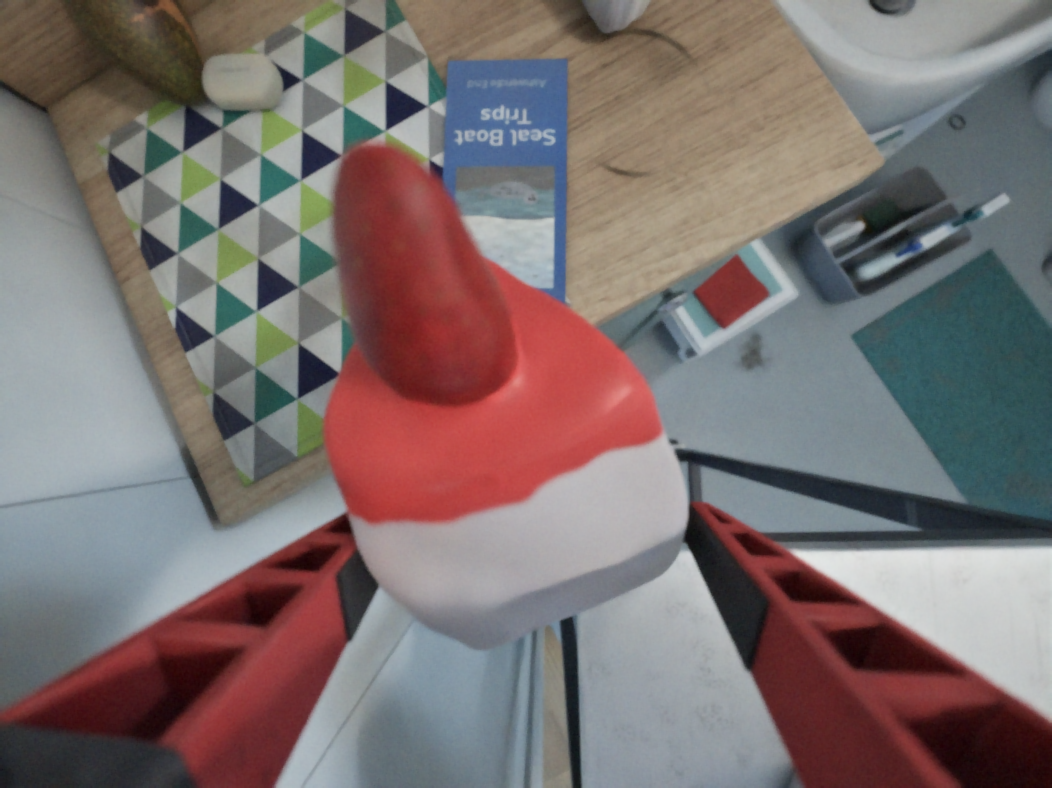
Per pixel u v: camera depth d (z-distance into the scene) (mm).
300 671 56
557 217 282
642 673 228
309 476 288
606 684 229
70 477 225
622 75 290
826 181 273
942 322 1052
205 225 304
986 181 1074
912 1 415
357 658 363
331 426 61
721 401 1088
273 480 289
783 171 276
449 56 303
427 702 424
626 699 227
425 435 60
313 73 306
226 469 293
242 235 301
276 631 51
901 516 356
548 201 283
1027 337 1032
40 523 202
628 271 280
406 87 299
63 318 268
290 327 292
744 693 223
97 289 304
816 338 1080
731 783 220
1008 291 1044
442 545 66
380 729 345
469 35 303
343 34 307
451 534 63
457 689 492
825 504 1048
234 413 291
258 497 289
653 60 289
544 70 293
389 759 337
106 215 317
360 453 60
